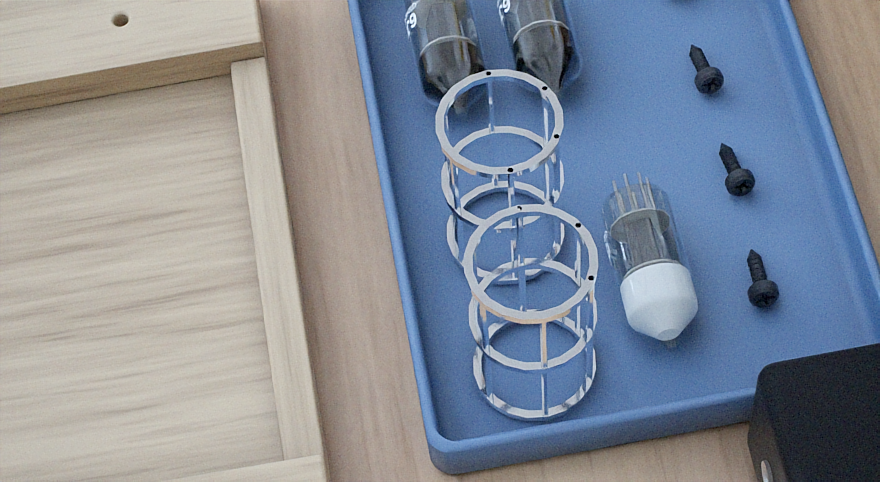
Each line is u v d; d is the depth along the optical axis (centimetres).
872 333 48.3
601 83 53.0
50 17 52.9
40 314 49.2
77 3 53.1
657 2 54.4
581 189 51.2
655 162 51.5
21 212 50.9
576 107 52.6
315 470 45.2
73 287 49.6
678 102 52.5
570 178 51.4
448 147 45.8
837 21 54.1
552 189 51.2
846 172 49.5
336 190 51.9
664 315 47.2
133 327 48.9
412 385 48.7
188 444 47.0
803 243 49.9
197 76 52.8
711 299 49.2
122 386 48.0
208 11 52.7
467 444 46.0
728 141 51.7
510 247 50.3
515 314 43.3
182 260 49.9
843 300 48.9
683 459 47.2
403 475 47.4
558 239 49.6
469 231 50.7
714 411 46.5
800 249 49.8
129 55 52.0
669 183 51.1
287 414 46.7
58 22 52.8
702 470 47.0
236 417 47.4
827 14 54.2
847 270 49.4
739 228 50.3
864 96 52.6
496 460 46.7
